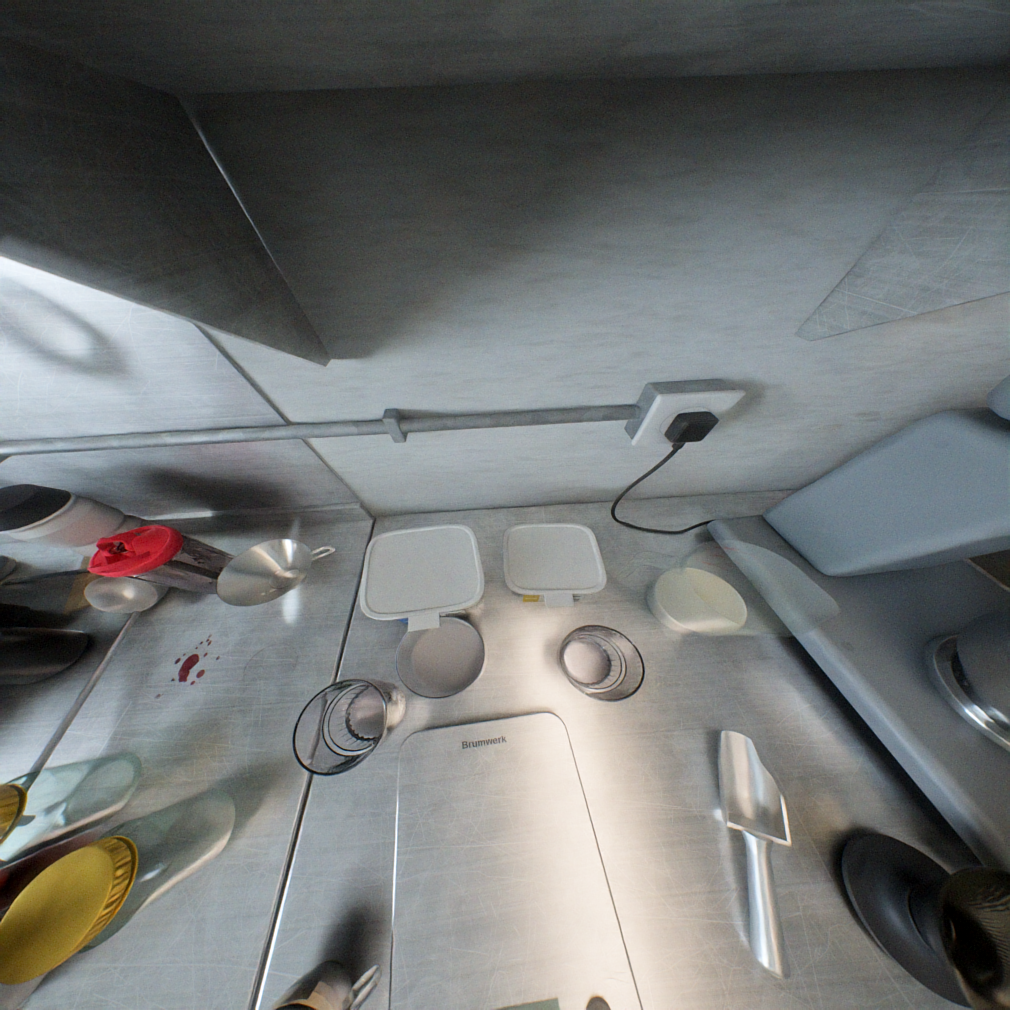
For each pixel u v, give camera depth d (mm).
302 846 269
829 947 226
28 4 76
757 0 87
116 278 110
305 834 274
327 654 382
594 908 232
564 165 173
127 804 292
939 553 294
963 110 165
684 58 126
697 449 432
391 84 141
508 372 296
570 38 105
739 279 234
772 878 236
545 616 408
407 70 126
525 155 169
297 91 146
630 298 241
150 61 109
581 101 154
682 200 190
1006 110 159
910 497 292
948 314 271
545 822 265
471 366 287
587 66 130
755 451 446
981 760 264
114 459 365
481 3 83
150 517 487
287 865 265
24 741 329
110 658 373
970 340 298
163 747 321
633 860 258
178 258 135
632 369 302
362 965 227
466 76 135
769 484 542
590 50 115
